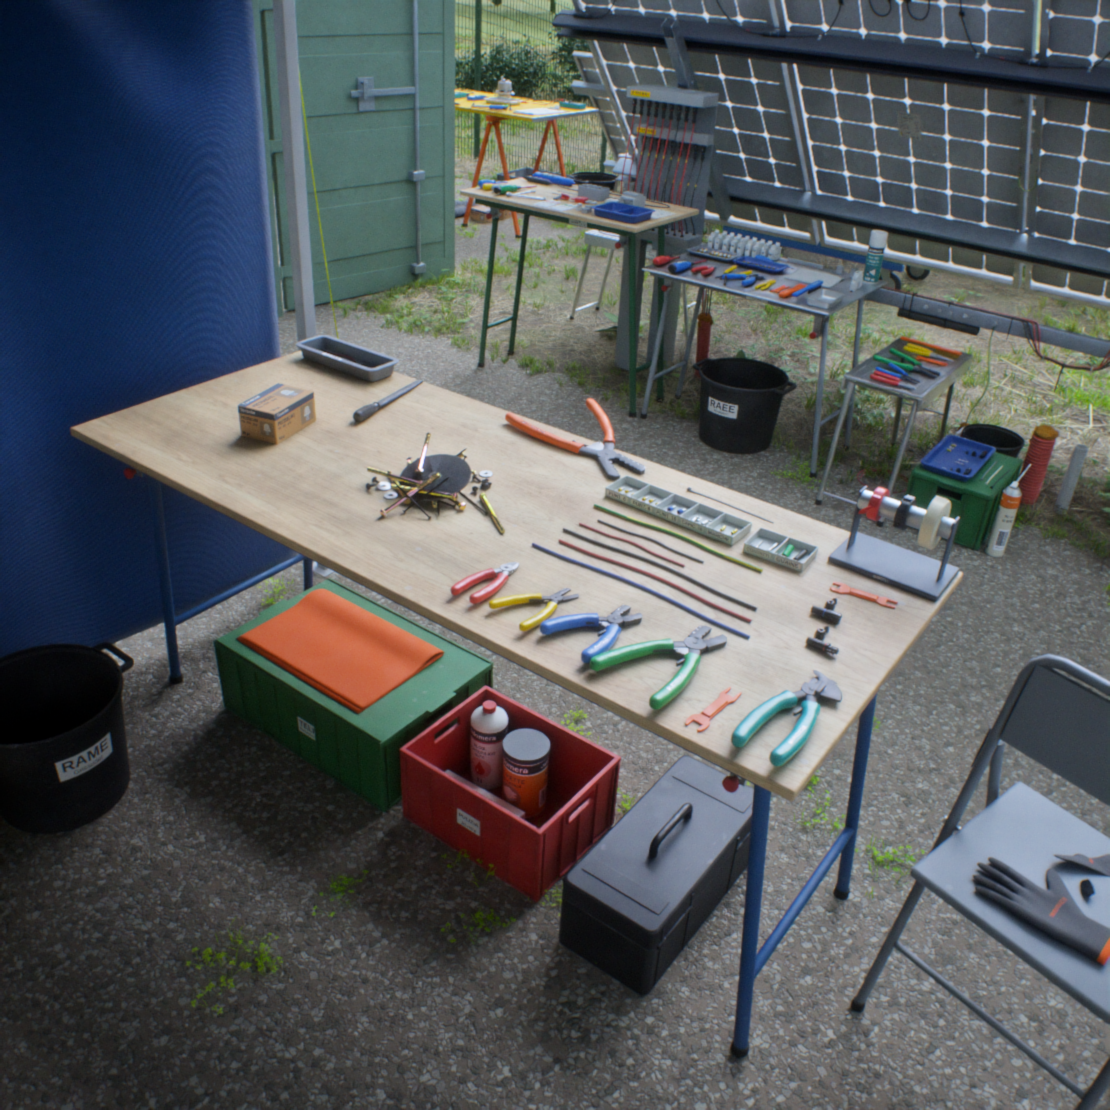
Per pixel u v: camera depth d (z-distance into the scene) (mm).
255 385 2523
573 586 1799
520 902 2178
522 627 1655
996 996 2017
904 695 2859
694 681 1582
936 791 2528
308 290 2813
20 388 2269
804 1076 1855
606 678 1578
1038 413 4649
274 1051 1849
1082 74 3356
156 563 2755
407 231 5799
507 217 7597
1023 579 3437
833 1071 1866
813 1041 1919
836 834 2389
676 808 2175
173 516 2733
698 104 4150
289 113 2556
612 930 1958
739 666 1620
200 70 2309
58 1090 1754
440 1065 1844
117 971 1973
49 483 2420
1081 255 4093
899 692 2870
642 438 4276
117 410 2484
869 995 2012
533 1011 1951
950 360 3832
